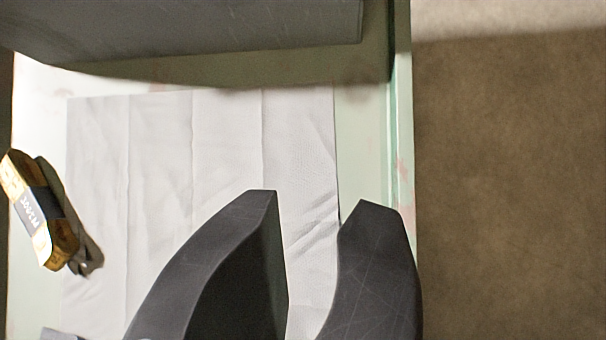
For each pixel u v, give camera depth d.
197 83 0.324
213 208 0.315
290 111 0.312
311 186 0.307
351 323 0.093
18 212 0.314
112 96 0.332
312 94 0.311
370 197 0.302
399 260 0.112
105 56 0.325
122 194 0.326
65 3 0.240
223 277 0.113
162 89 0.328
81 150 0.333
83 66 0.338
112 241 0.324
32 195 0.312
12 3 0.239
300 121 0.311
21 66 0.345
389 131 0.302
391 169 0.299
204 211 0.316
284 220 0.307
